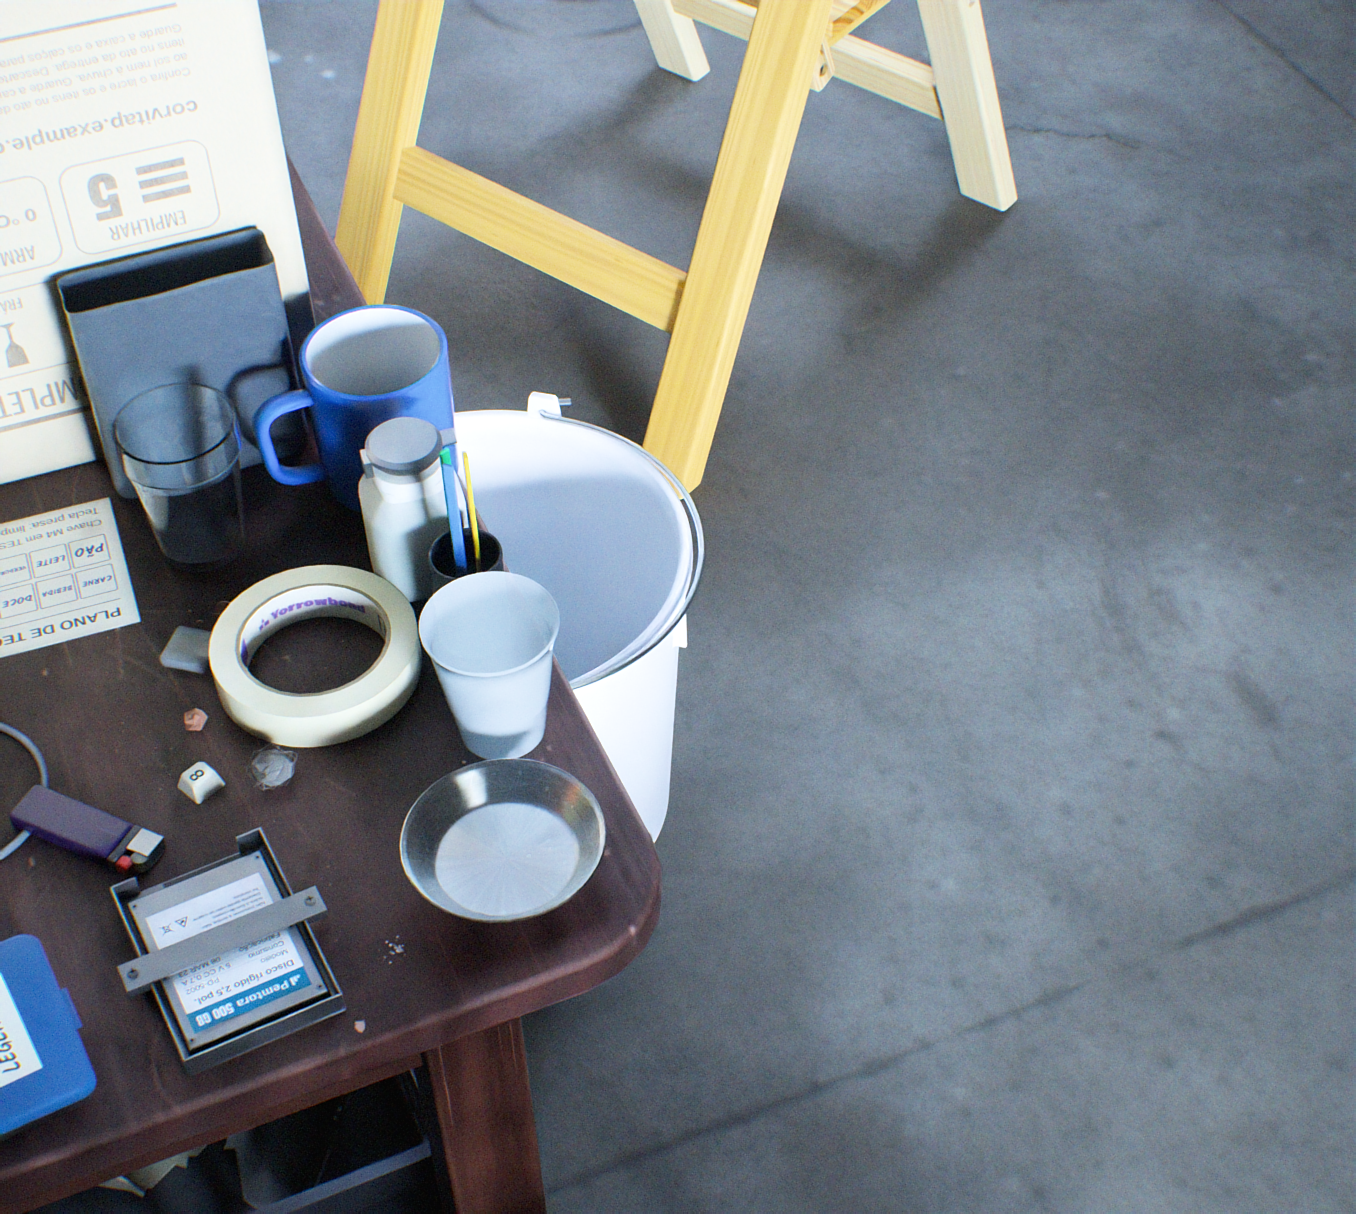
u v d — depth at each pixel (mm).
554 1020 1718
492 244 2167
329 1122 1650
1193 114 2494
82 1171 1042
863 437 2153
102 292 1259
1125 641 1964
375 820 1154
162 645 1243
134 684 1224
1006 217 2378
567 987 1097
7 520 1314
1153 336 2240
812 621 1991
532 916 1074
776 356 2237
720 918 1777
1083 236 2352
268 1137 1627
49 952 1105
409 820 1116
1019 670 1945
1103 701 1918
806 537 2063
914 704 1922
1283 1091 1656
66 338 1278
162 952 1085
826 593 2014
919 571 2029
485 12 2681
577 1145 1644
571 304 2303
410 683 1205
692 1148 1639
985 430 2154
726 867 1811
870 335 2255
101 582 1277
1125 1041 1689
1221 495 2083
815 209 2398
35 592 1273
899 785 1863
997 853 1812
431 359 1300
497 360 2247
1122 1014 1705
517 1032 1244
